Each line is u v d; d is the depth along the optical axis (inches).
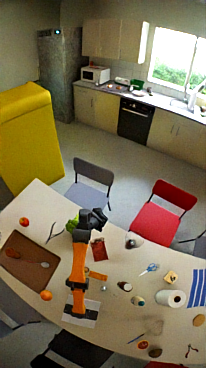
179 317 18.44
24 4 67.50
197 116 83.09
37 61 106.84
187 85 92.34
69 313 19.31
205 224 66.54
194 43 77.05
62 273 28.16
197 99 93.79
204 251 41.49
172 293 19.46
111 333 16.25
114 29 81.08
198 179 91.44
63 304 21.52
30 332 21.34
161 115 91.33
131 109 98.86
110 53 92.68
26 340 17.33
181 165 100.81
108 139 116.91
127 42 83.15
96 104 110.71
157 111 91.19
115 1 77.69
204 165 96.71
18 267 26.53
